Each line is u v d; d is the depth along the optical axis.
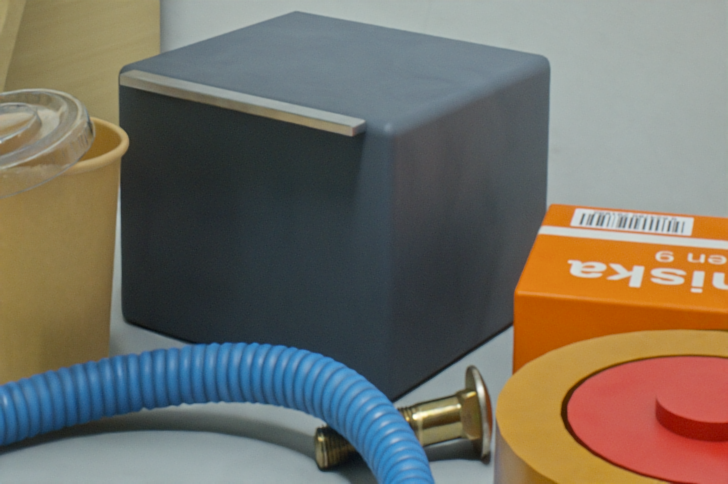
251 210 0.640
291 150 0.626
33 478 0.566
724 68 0.729
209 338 0.658
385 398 0.557
